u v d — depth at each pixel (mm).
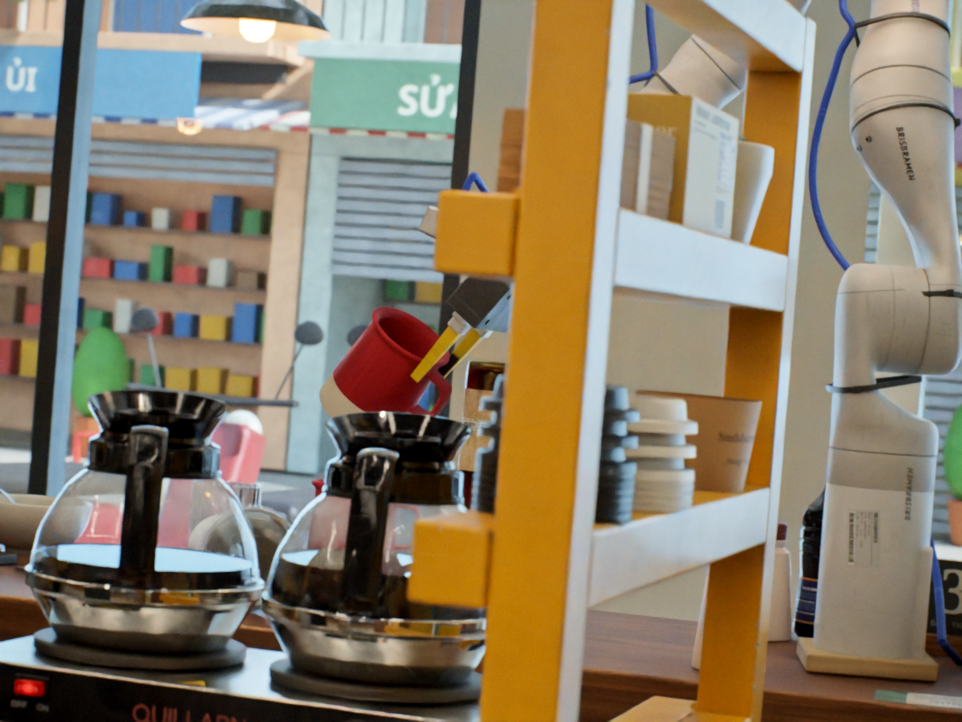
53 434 5207
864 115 2059
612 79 1124
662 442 1322
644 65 4774
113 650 1594
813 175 2140
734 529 1504
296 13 3915
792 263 1633
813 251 4667
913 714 1820
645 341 4766
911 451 1966
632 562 1240
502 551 1128
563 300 1121
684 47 2185
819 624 1997
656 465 1321
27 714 1561
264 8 3892
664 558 1314
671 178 1298
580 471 1122
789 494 4675
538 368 1124
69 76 5195
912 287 1971
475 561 1131
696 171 1353
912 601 1975
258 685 1555
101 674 1548
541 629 1122
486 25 4875
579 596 1139
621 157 1205
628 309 4777
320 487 2227
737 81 2175
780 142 1620
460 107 4924
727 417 1512
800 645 2030
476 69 4915
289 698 1513
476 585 1130
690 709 1632
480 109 4876
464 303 2184
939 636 2010
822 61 4666
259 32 3979
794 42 1577
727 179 1438
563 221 1121
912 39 2073
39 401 5206
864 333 1961
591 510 1148
